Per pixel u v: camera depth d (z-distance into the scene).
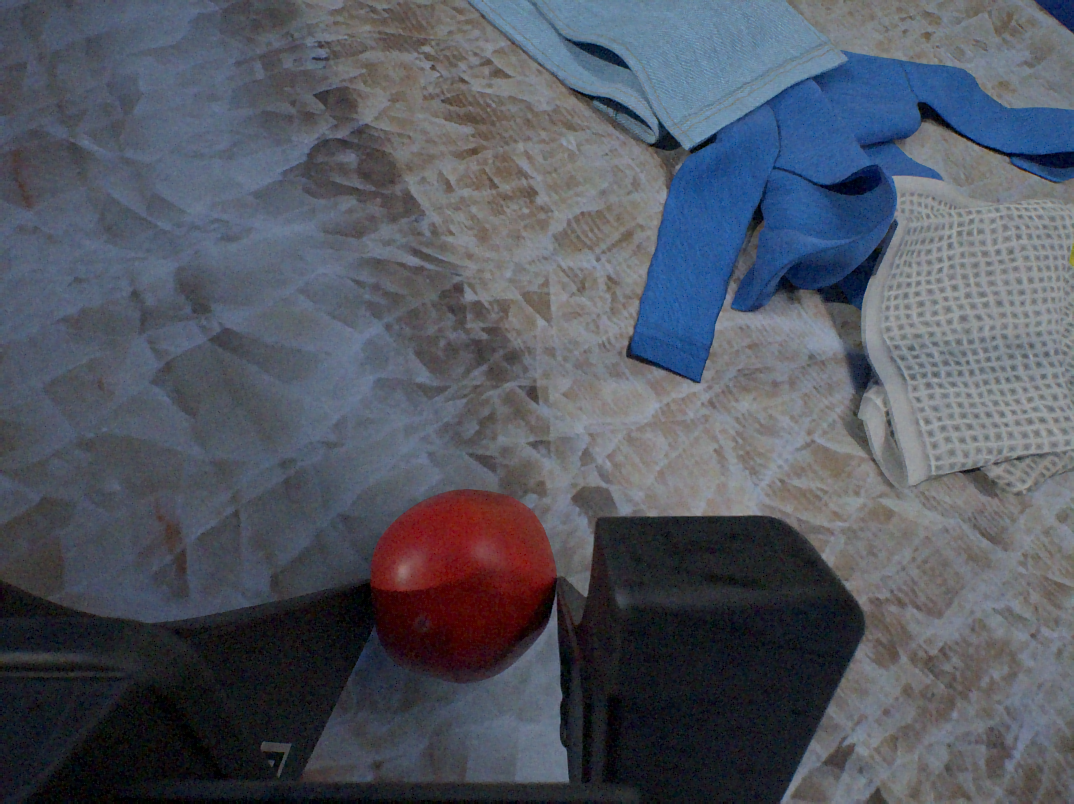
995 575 0.196
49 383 0.174
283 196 0.211
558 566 0.176
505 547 0.118
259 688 0.086
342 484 0.176
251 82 0.228
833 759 0.167
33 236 0.191
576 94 0.253
